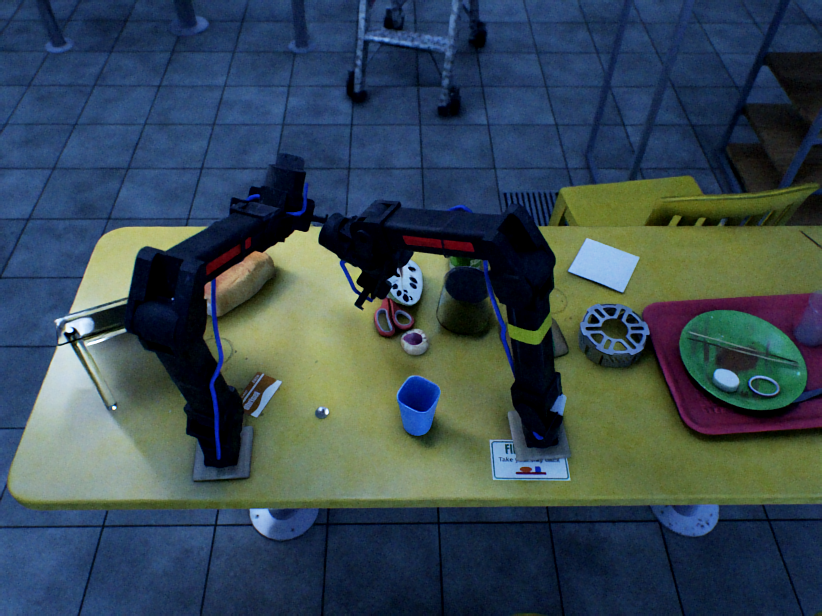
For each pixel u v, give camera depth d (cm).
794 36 362.5
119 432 122.7
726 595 178.4
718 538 188.1
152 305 89.0
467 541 186.7
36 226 263.6
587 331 133.2
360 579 179.9
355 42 353.4
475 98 322.3
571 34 361.1
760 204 156.5
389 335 136.4
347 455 120.3
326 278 147.1
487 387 129.8
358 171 287.0
